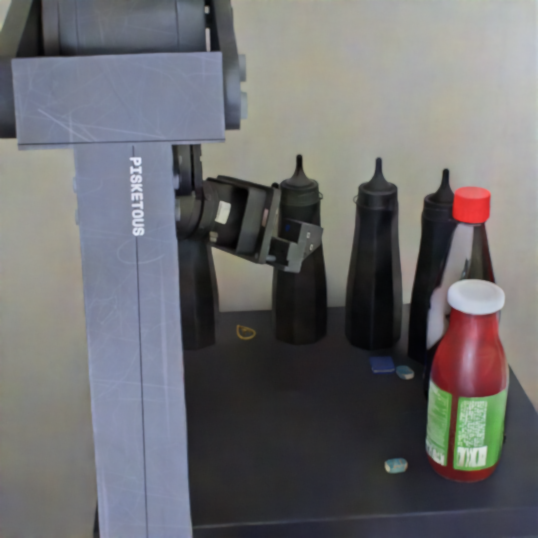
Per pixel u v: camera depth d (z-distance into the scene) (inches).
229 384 41.13
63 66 12.96
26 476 53.33
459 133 47.20
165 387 13.82
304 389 40.70
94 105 13.08
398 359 42.79
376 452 36.70
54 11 15.49
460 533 33.99
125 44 15.54
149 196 13.34
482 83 46.28
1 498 53.79
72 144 13.14
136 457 13.96
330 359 42.86
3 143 45.77
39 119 13.05
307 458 36.42
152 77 13.08
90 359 13.67
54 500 54.09
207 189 35.61
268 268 49.35
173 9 15.58
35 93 12.99
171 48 15.61
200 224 35.39
